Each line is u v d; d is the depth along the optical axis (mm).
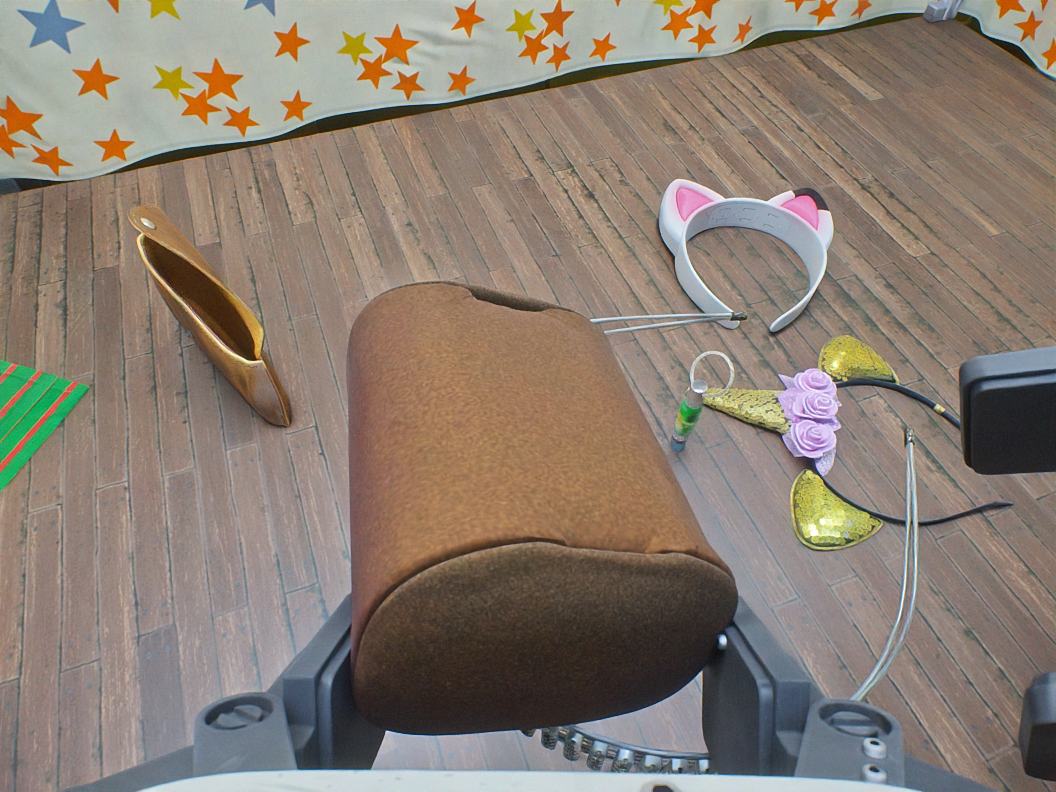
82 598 437
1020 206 685
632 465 131
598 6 778
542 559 105
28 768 380
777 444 513
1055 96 807
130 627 427
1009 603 443
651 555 113
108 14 611
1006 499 488
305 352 560
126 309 586
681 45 836
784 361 561
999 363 127
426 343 145
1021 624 435
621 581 110
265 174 700
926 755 390
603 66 1205
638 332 578
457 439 123
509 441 123
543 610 107
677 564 114
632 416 149
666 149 734
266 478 490
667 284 613
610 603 111
